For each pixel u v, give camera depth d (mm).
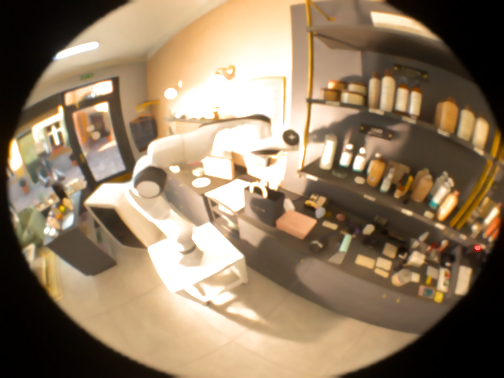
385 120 576
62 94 1009
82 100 1437
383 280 485
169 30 1009
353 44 388
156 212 526
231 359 476
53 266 694
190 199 1429
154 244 1512
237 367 389
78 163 1881
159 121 2403
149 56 1709
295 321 860
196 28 898
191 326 768
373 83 442
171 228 590
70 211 926
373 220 783
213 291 1155
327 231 830
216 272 763
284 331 770
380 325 538
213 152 1683
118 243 1396
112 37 624
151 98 2288
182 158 440
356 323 713
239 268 955
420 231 623
